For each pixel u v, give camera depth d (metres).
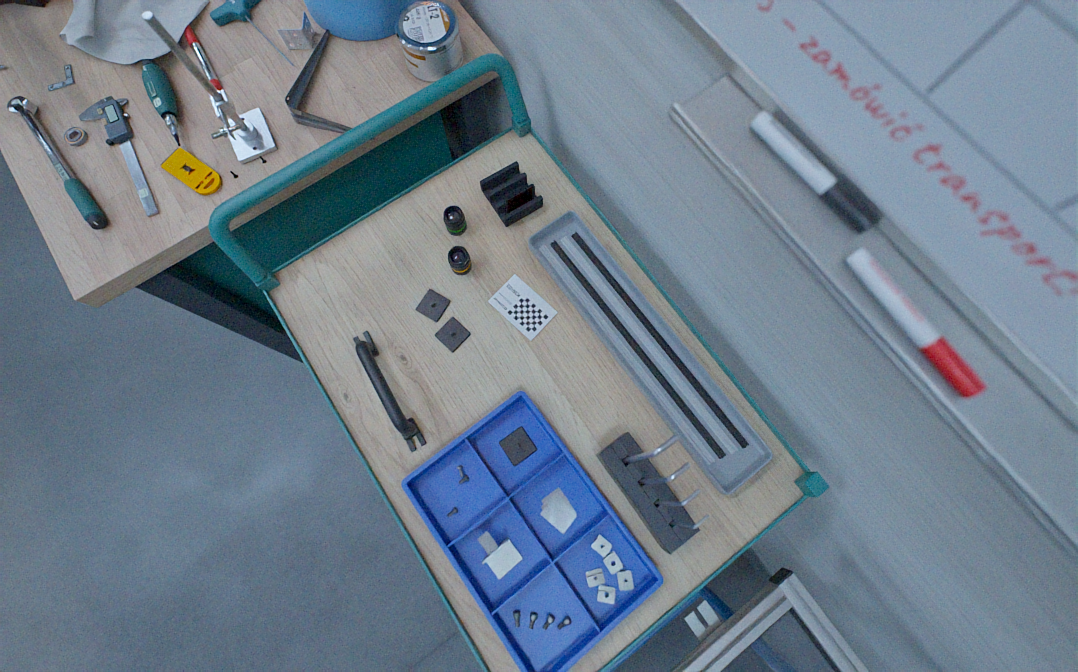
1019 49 0.287
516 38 0.837
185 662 1.376
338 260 0.803
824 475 0.789
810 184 0.434
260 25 0.883
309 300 0.784
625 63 0.624
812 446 0.769
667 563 0.682
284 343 1.283
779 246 0.574
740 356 0.804
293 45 0.862
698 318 0.855
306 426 1.552
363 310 0.780
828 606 1.115
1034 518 0.371
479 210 0.829
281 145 0.816
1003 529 0.528
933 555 0.662
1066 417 0.386
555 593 0.668
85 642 1.389
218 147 0.814
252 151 0.801
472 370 0.755
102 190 0.791
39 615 1.407
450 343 0.762
